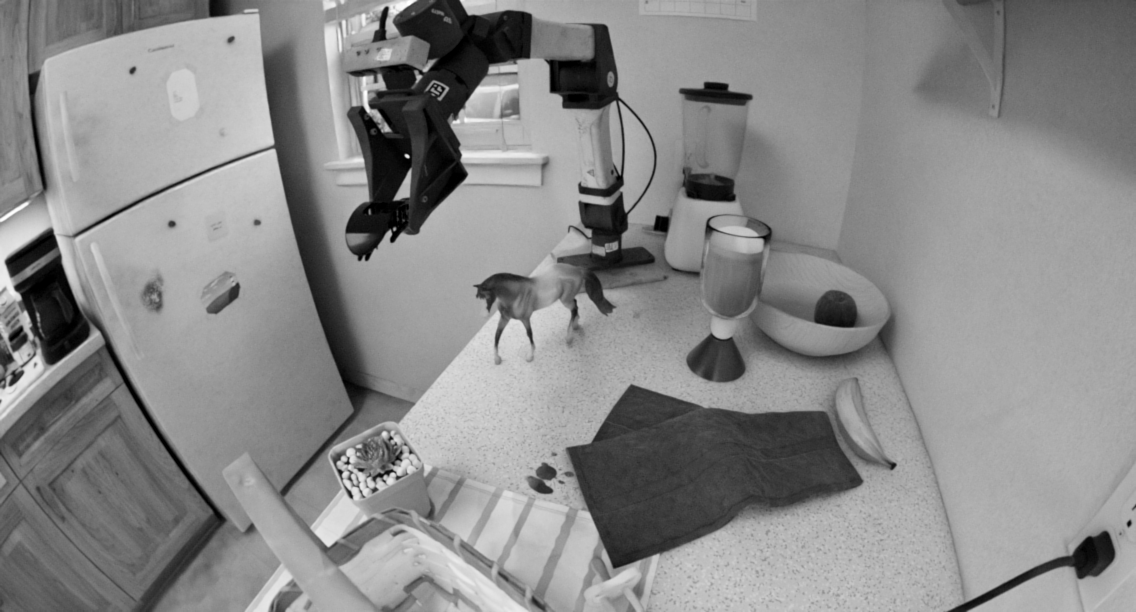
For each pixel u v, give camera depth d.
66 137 0.449
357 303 1.695
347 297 1.700
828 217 0.966
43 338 0.598
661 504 0.410
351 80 1.267
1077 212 0.185
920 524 0.336
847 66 0.770
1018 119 0.260
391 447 0.366
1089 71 0.127
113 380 0.779
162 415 0.870
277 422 1.333
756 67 0.853
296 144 1.392
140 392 0.817
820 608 0.289
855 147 0.855
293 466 1.411
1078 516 0.136
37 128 0.494
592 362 0.630
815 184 0.939
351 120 0.366
